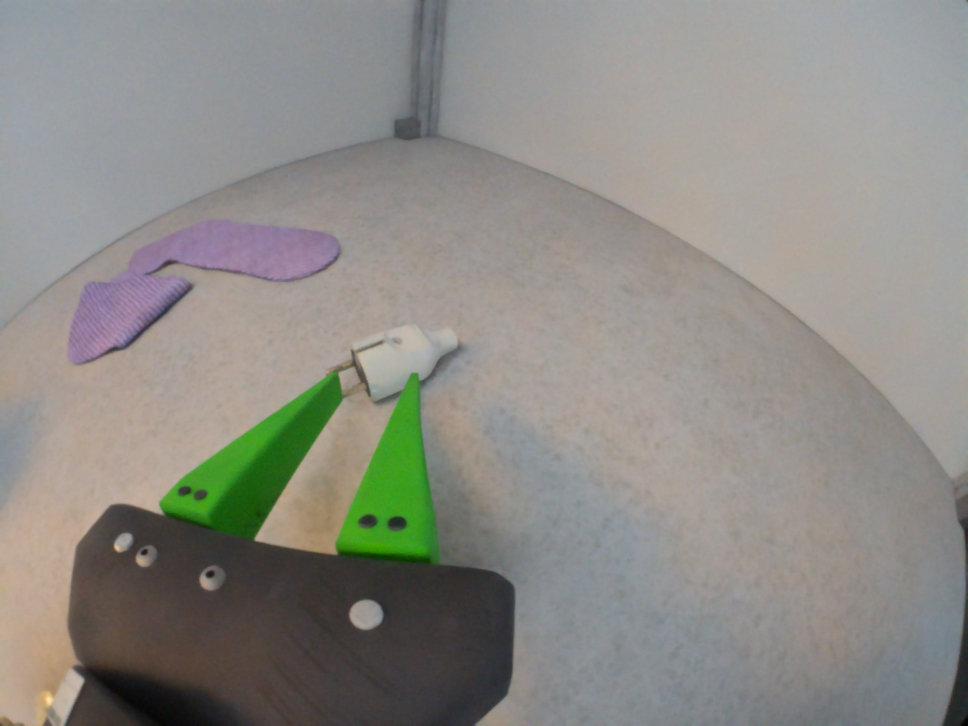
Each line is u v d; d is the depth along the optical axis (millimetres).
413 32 453
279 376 208
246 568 51
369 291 272
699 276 361
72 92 136
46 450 125
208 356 210
